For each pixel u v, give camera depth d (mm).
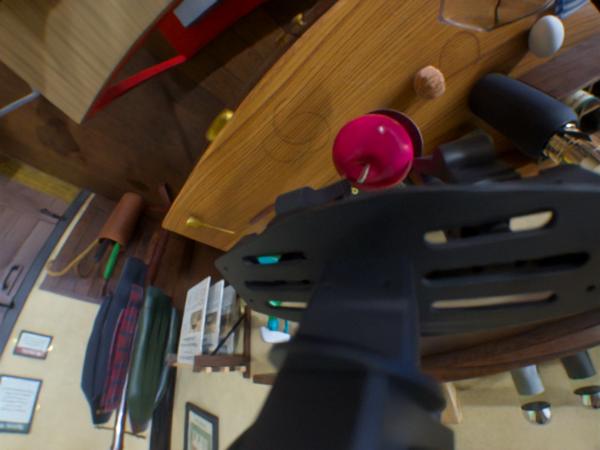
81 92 227
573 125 118
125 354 832
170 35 551
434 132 290
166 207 1464
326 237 58
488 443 193
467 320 54
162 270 1554
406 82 224
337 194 136
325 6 362
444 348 316
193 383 946
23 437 440
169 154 1170
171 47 673
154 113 926
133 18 168
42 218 945
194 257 1784
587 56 116
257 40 712
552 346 121
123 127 949
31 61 159
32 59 158
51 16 127
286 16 635
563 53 141
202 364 565
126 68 696
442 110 255
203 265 1496
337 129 288
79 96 231
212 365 587
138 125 962
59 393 674
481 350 210
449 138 298
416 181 390
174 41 573
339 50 193
